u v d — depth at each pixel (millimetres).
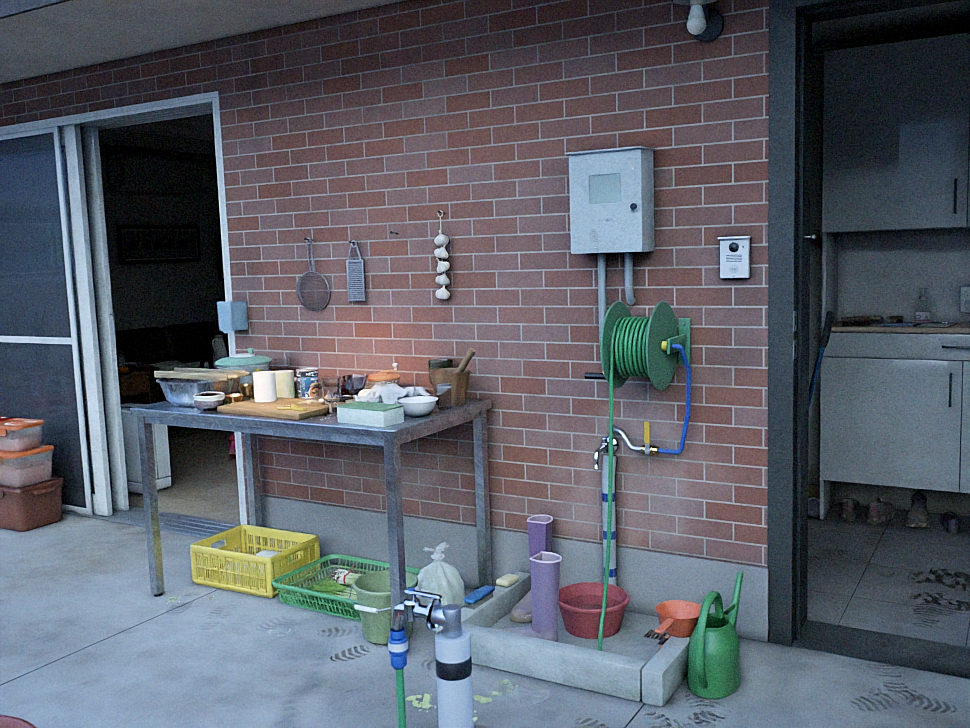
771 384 3018
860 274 4538
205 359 8044
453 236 3577
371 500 3946
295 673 3015
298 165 3929
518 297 3463
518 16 3325
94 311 4829
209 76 4129
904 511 4558
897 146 4092
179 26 3833
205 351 8043
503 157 3424
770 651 3056
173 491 5451
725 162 3011
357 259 3829
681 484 3222
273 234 4048
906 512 4540
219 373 3678
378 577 3372
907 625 3223
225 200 4171
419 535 3822
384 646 3199
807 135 3046
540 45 3295
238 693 2890
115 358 4949
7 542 4555
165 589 3828
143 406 3682
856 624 3246
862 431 4311
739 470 3111
